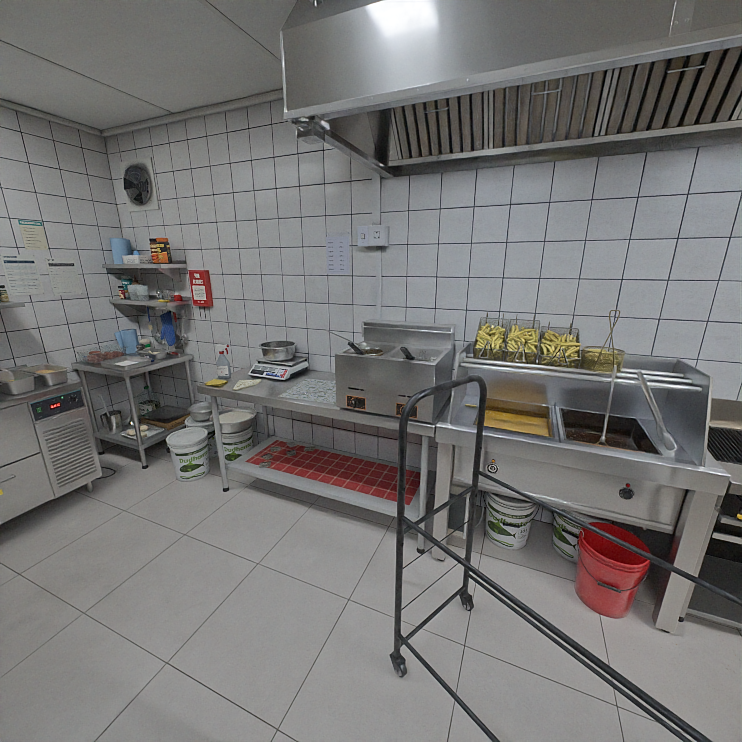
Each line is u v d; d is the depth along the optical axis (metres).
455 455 1.988
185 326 3.340
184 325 3.342
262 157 2.579
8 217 2.619
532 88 1.660
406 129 1.947
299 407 2.198
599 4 0.937
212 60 2.026
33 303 2.807
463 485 2.021
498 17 1.025
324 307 2.701
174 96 2.460
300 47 1.263
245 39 1.837
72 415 2.531
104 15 1.660
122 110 2.683
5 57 1.996
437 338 2.164
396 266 2.400
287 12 1.641
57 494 2.499
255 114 2.515
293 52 1.277
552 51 0.998
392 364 1.890
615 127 1.653
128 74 2.175
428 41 1.108
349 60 1.211
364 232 2.348
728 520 1.484
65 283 2.982
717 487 1.462
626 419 2.050
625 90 1.539
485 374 2.313
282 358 2.697
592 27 0.953
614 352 1.807
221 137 2.669
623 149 1.783
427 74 1.132
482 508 2.492
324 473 2.632
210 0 1.566
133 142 3.012
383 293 2.486
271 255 2.765
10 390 2.256
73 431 2.548
